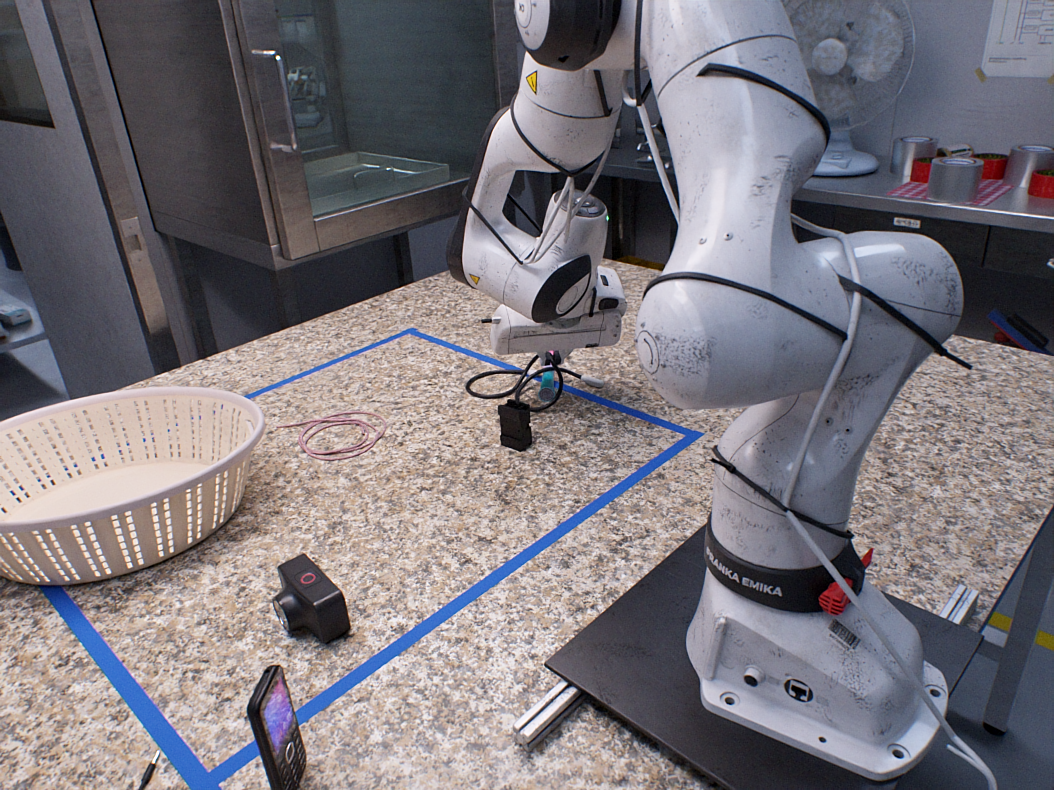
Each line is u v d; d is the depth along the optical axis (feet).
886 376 1.876
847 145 8.270
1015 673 4.922
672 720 2.223
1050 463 3.377
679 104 1.909
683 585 2.711
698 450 3.634
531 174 10.301
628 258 11.774
